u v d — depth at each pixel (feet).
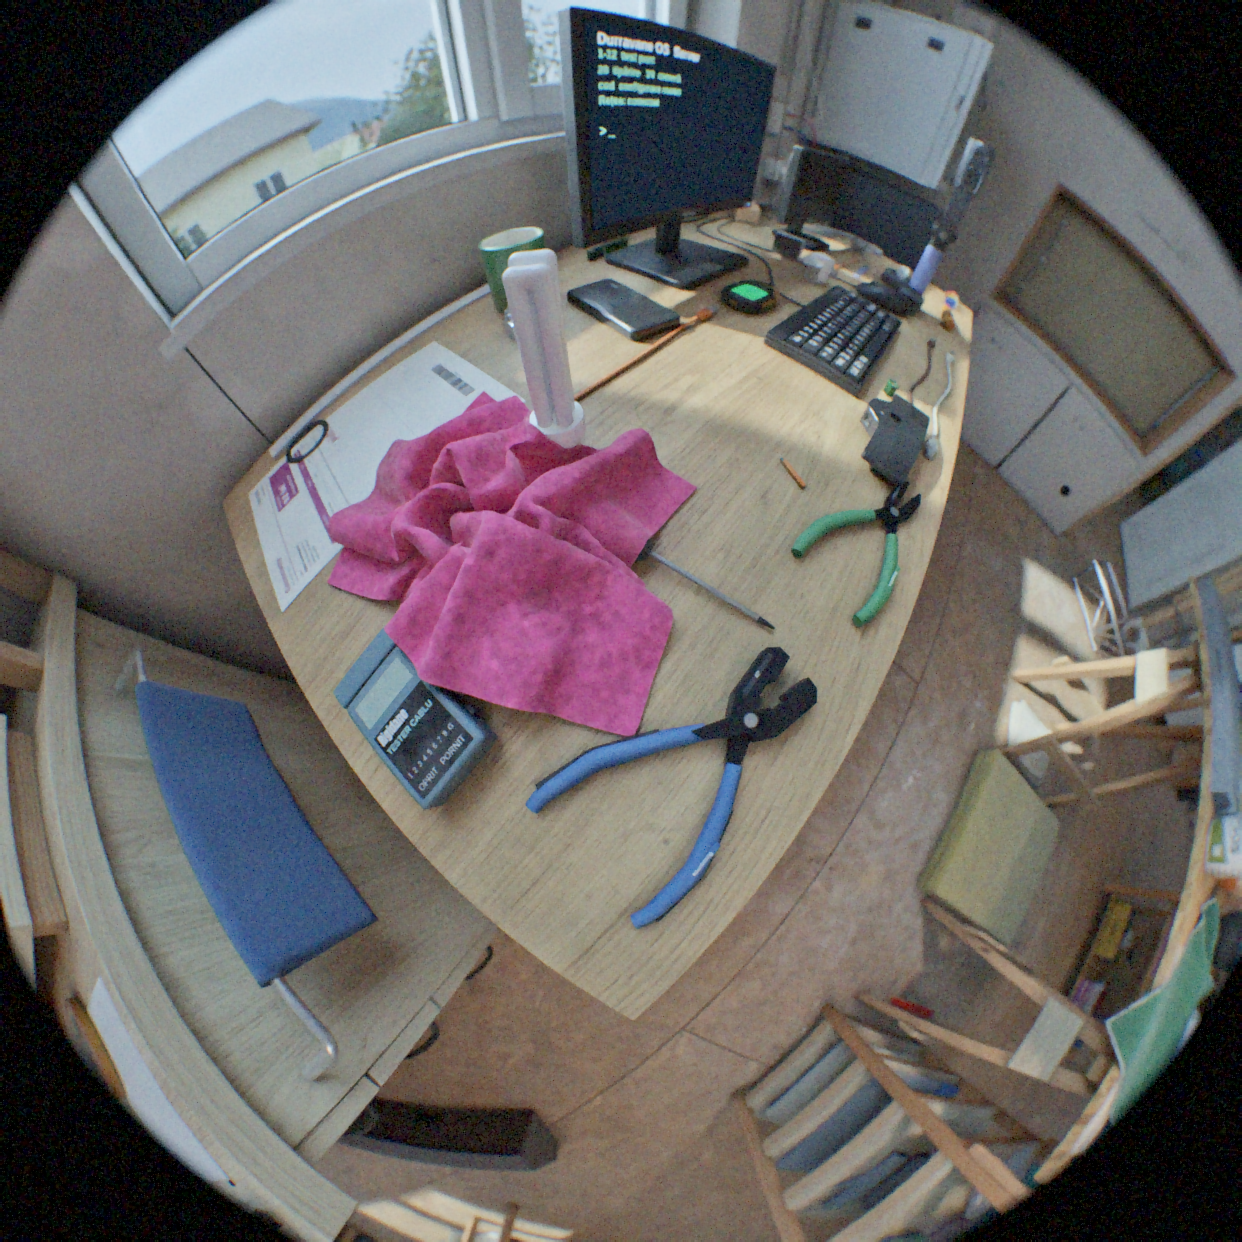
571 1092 1.838
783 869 2.678
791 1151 0.930
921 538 0.899
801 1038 2.026
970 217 1.964
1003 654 3.284
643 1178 1.259
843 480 0.953
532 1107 1.723
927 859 2.600
